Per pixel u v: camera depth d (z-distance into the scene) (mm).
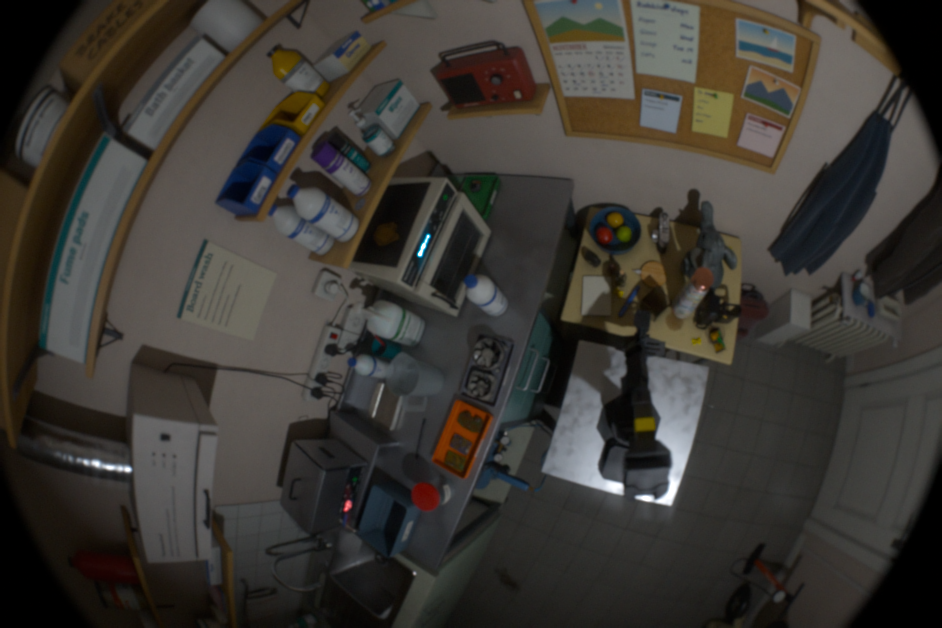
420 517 895
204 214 544
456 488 882
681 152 679
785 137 380
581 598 1188
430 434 977
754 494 970
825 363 932
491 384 941
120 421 376
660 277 942
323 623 871
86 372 224
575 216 1255
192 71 285
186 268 535
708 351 810
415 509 851
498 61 559
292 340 877
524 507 1547
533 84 635
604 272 1048
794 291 873
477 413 931
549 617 1203
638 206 1028
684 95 490
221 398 674
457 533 1059
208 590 473
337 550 1000
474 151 1101
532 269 999
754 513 922
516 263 1030
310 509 706
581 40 483
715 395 1282
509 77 596
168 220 461
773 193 574
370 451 916
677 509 1175
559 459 918
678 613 867
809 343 936
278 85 583
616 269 1005
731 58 316
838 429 740
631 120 658
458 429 941
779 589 403
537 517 1496
